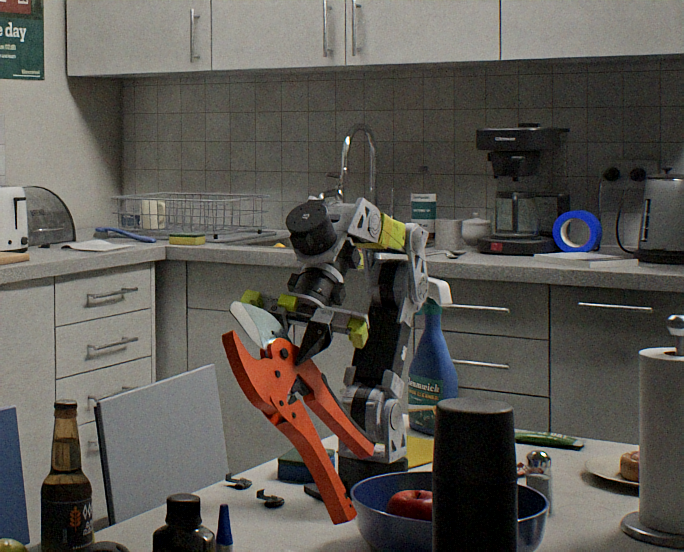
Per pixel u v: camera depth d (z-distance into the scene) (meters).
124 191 4.831
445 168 4.097
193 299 3.958
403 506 1.669
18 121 4.395
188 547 1.427
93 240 3.962
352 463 1.880
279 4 4.062
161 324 4.029
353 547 1.705
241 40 4.146
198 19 4.239
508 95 3.973
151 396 2.349
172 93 4.696
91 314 3.740
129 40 4.403
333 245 1.739
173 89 4.693
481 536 1.253
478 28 3.689
